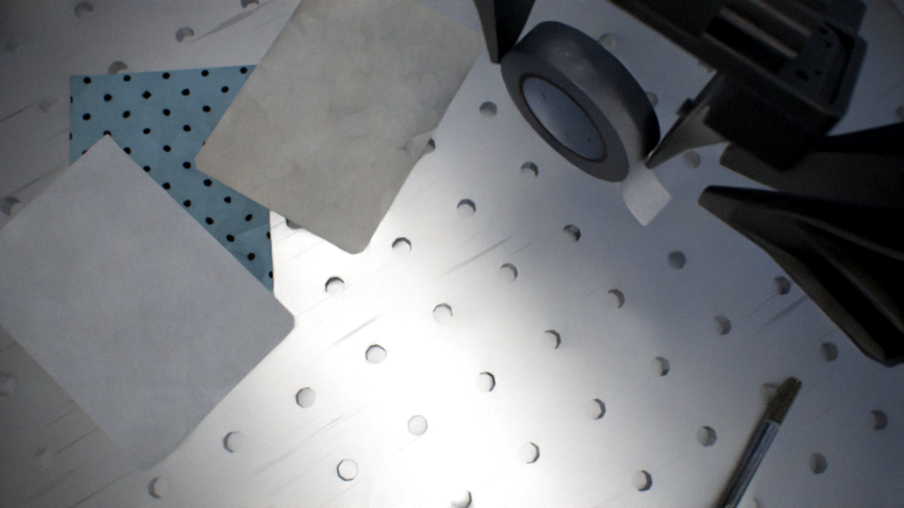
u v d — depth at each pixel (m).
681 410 0.493
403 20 0.545
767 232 0.260
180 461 0.470
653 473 0.483
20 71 0.523
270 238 0.503
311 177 0.514
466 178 0.521
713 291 0.512
